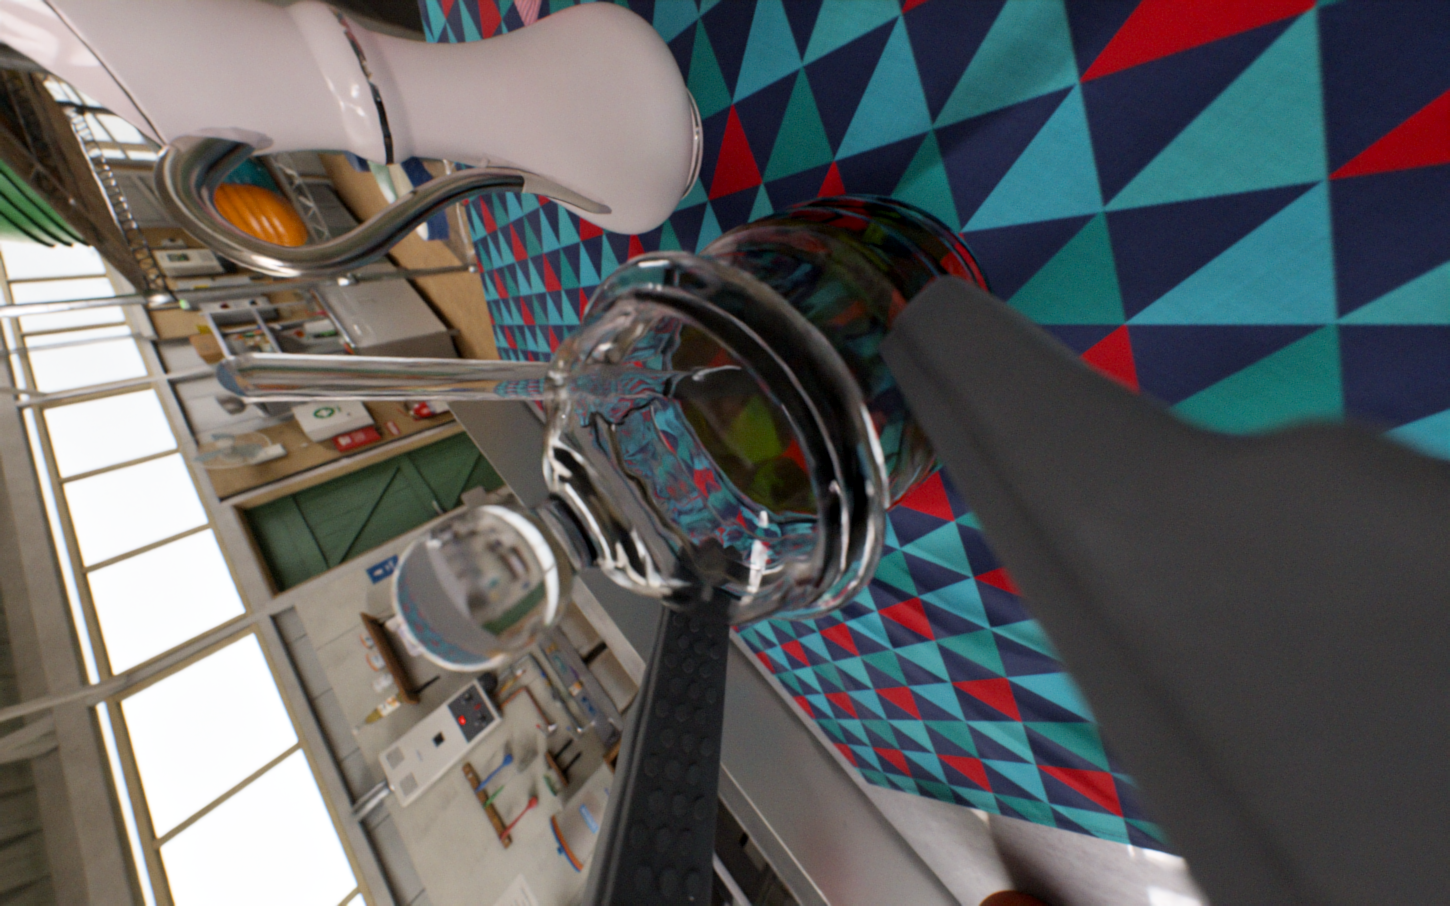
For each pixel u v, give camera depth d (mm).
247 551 2481
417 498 3157
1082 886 167
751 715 296
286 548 2652
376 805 2004
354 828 1909
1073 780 143
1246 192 63
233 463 2768
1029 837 176
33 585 2084
